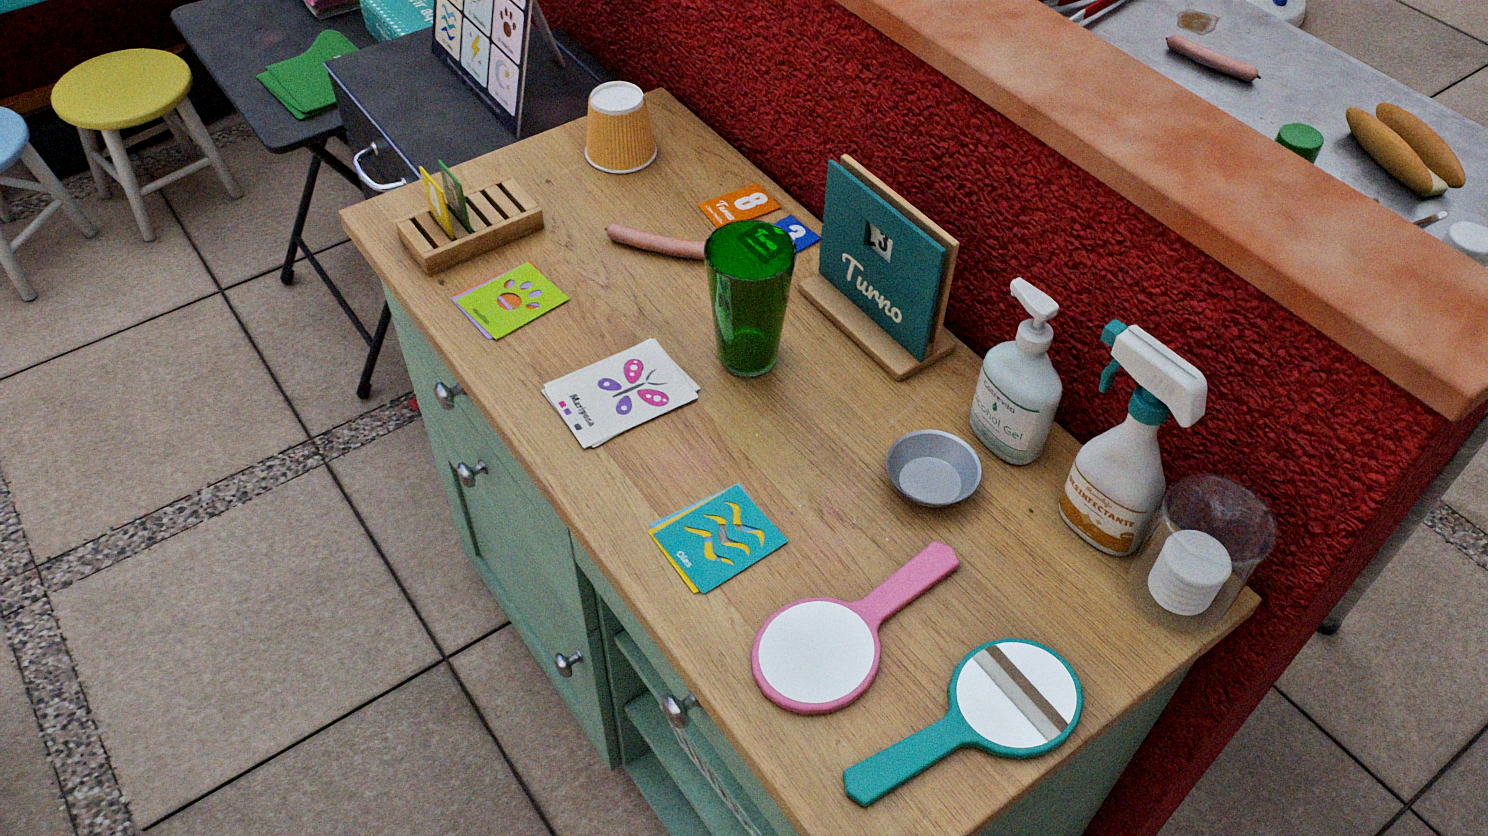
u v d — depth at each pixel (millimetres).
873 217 1122
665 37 1478
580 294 1249
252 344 2303
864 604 983
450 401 1262
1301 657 1867
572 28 1701
